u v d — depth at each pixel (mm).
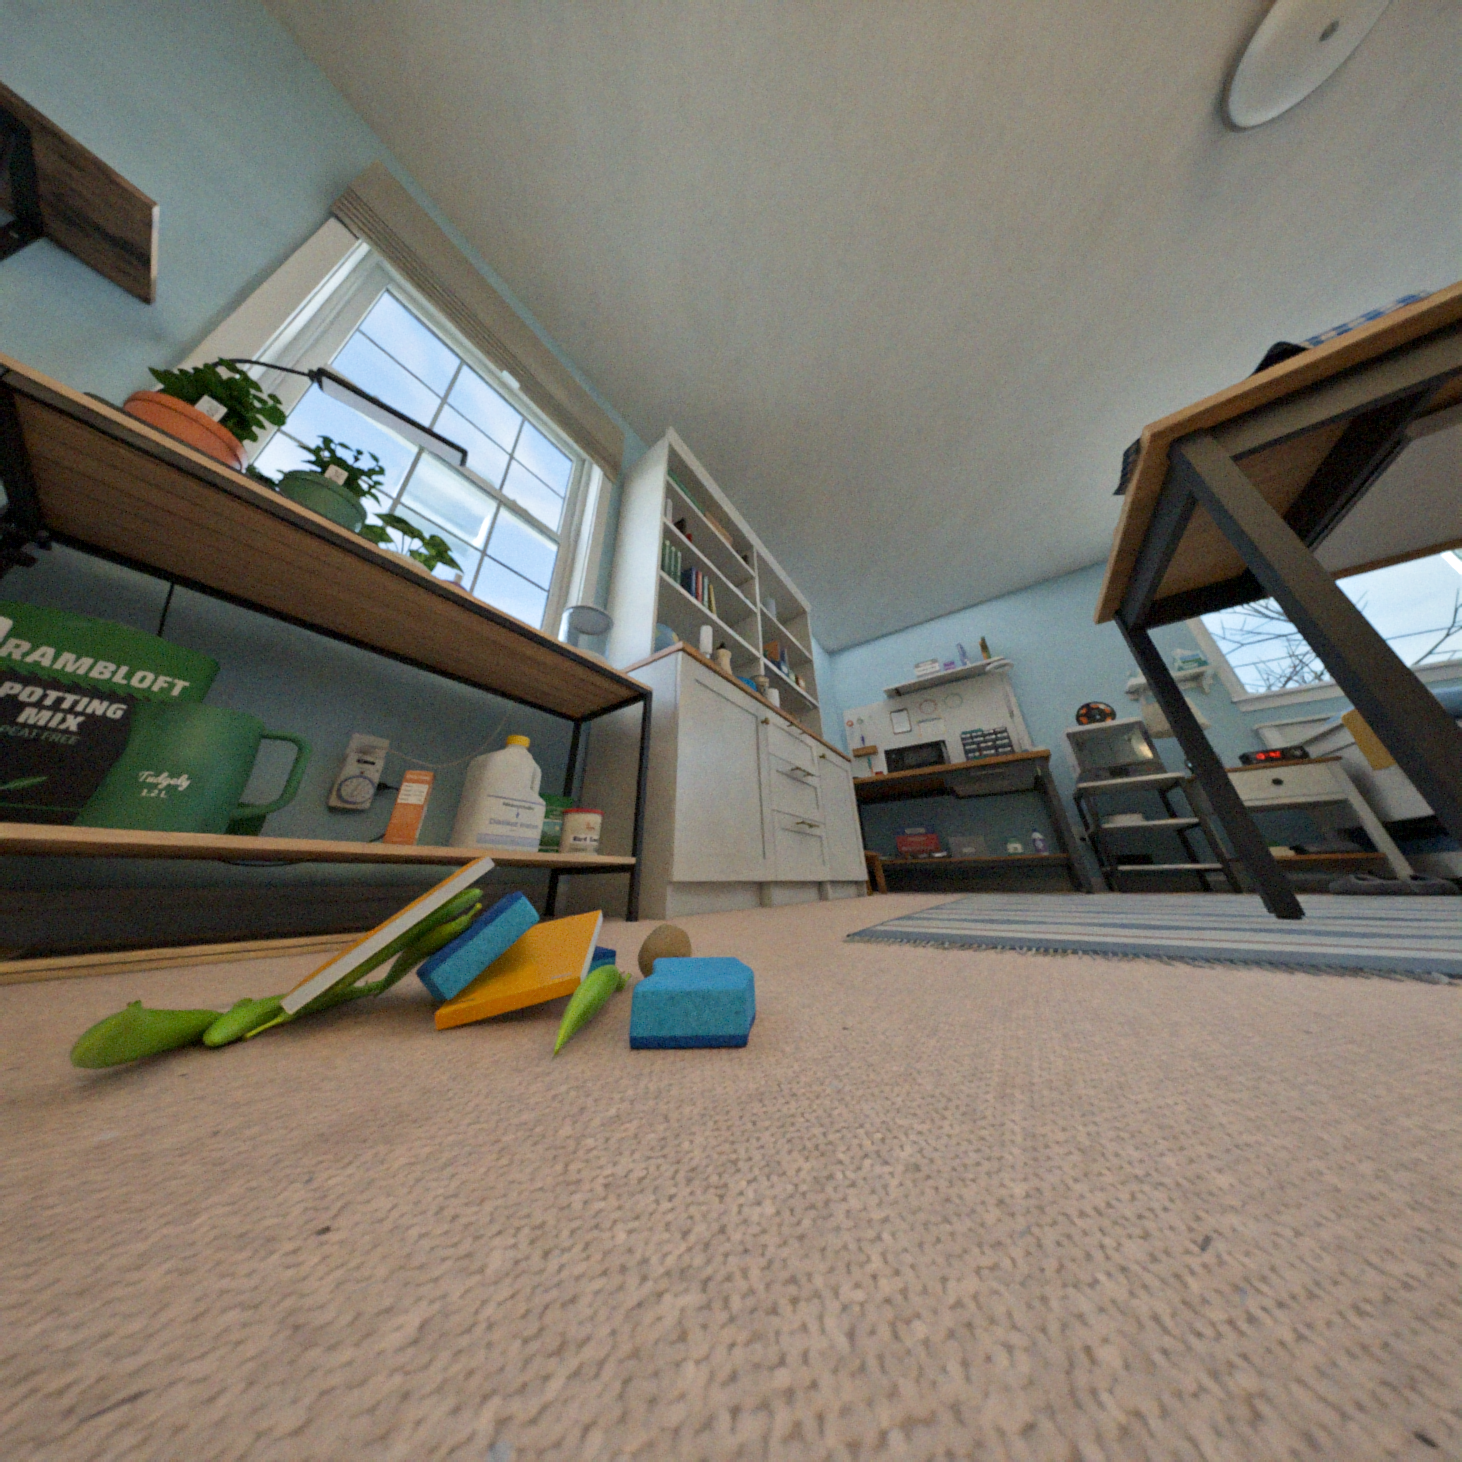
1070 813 2741
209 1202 108
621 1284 84
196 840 441
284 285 976
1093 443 2276
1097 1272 86
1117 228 1523
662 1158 123
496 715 1156
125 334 754
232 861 702
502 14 1135
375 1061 194
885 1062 186
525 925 273
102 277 749
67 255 721
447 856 636
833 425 2169
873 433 2210
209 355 832
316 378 867
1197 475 585
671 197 1442
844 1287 83
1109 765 2369
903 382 1986
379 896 841
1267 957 390
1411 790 1598
